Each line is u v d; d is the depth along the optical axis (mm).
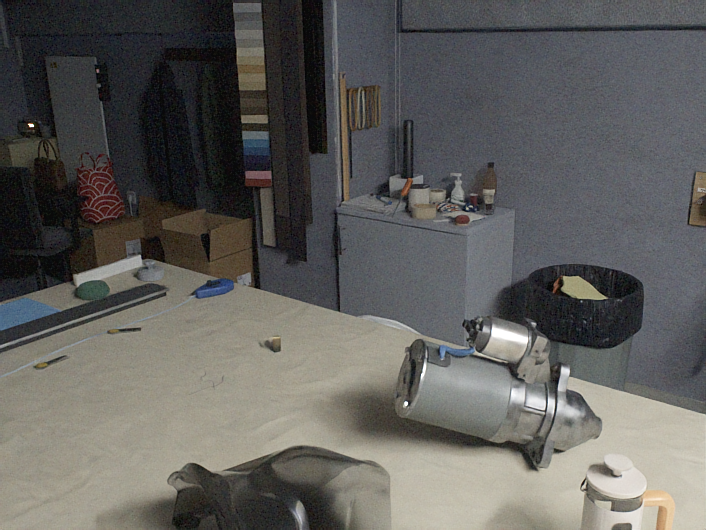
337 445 1255
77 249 3937
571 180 2983
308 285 3534
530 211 3135
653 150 2750
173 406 1395
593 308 2584
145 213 4821
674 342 2903
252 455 1229
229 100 4096
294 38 3065
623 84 2752
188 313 1853
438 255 2971
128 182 4918
